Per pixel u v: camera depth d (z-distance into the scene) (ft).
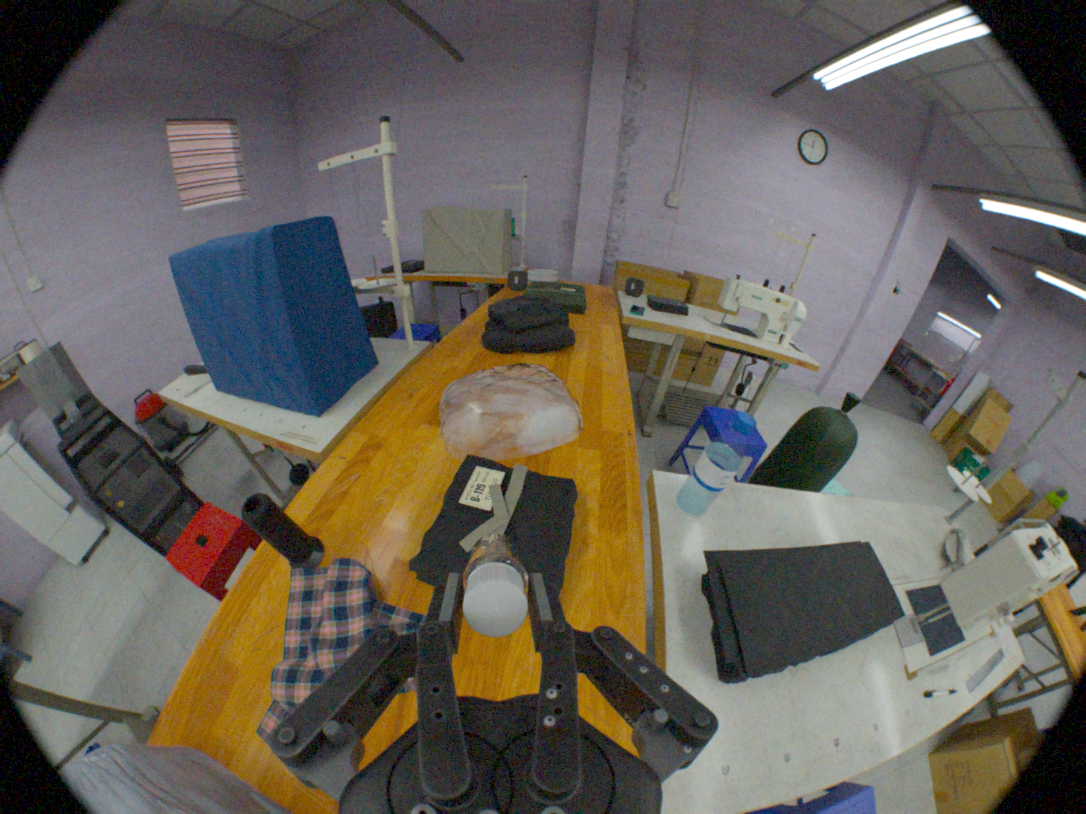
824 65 1.678
